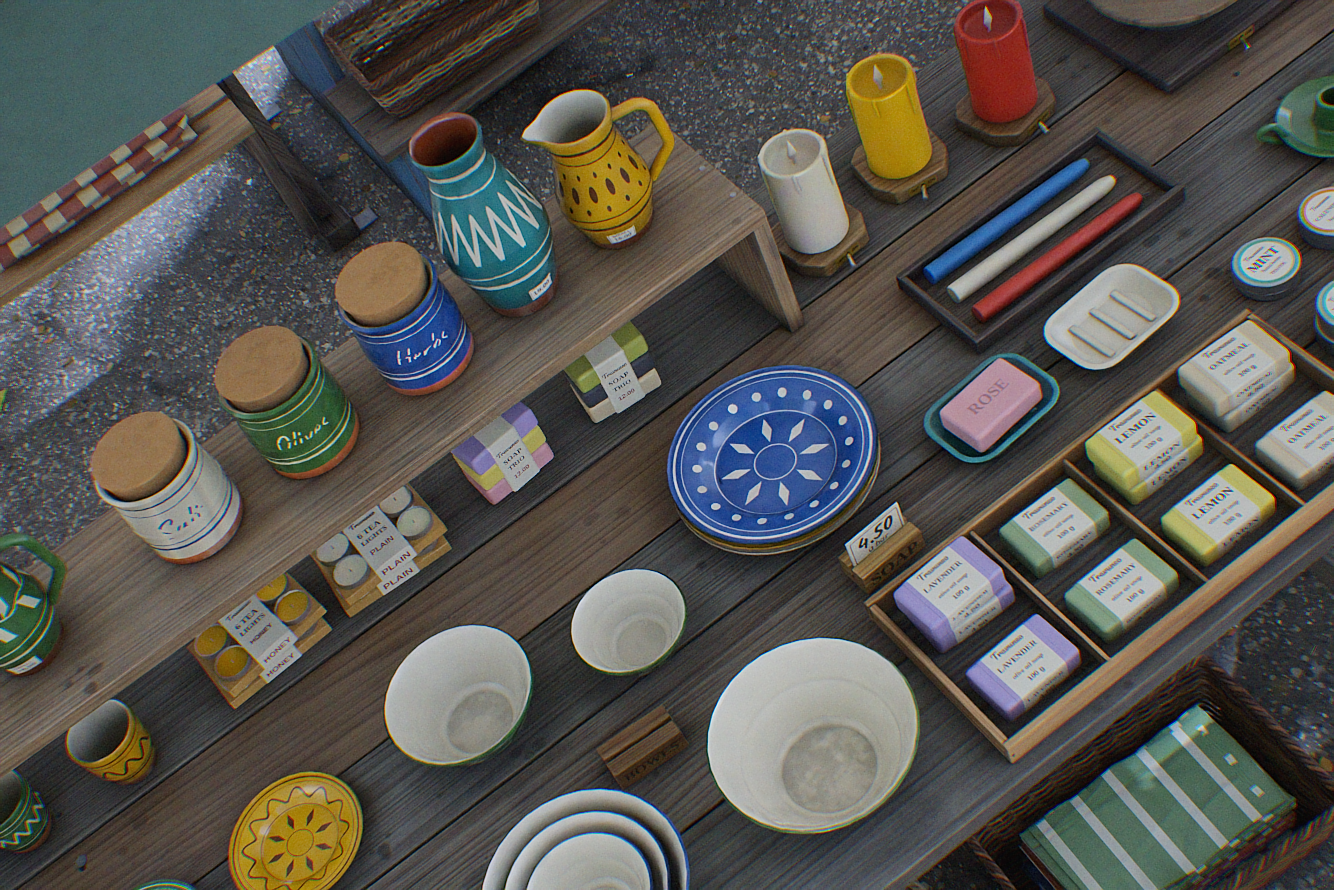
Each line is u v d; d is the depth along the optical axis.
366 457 1.746
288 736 1.811
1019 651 1.589
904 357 1.855
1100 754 2.284
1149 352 1.771
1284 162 1.854
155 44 0.460
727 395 1.842
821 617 1.708
